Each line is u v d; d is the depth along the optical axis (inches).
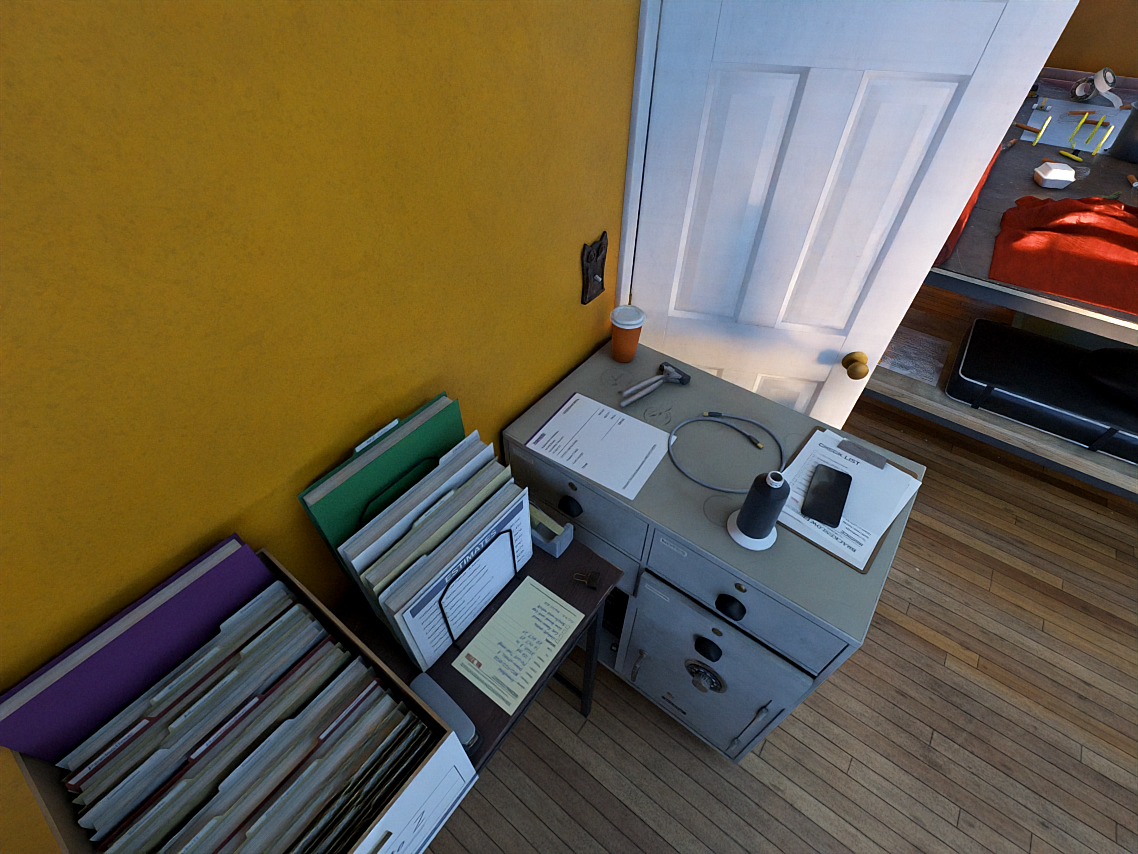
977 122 40.90
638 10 37.92
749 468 44.37
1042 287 73.76
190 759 24.10
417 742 25.13
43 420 20.48
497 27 29.07
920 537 84.82
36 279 18.51
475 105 30.20
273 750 24.90
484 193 33.80
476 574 35.22
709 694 52.63
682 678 54.39
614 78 39.15
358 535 30.78
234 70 20.41
